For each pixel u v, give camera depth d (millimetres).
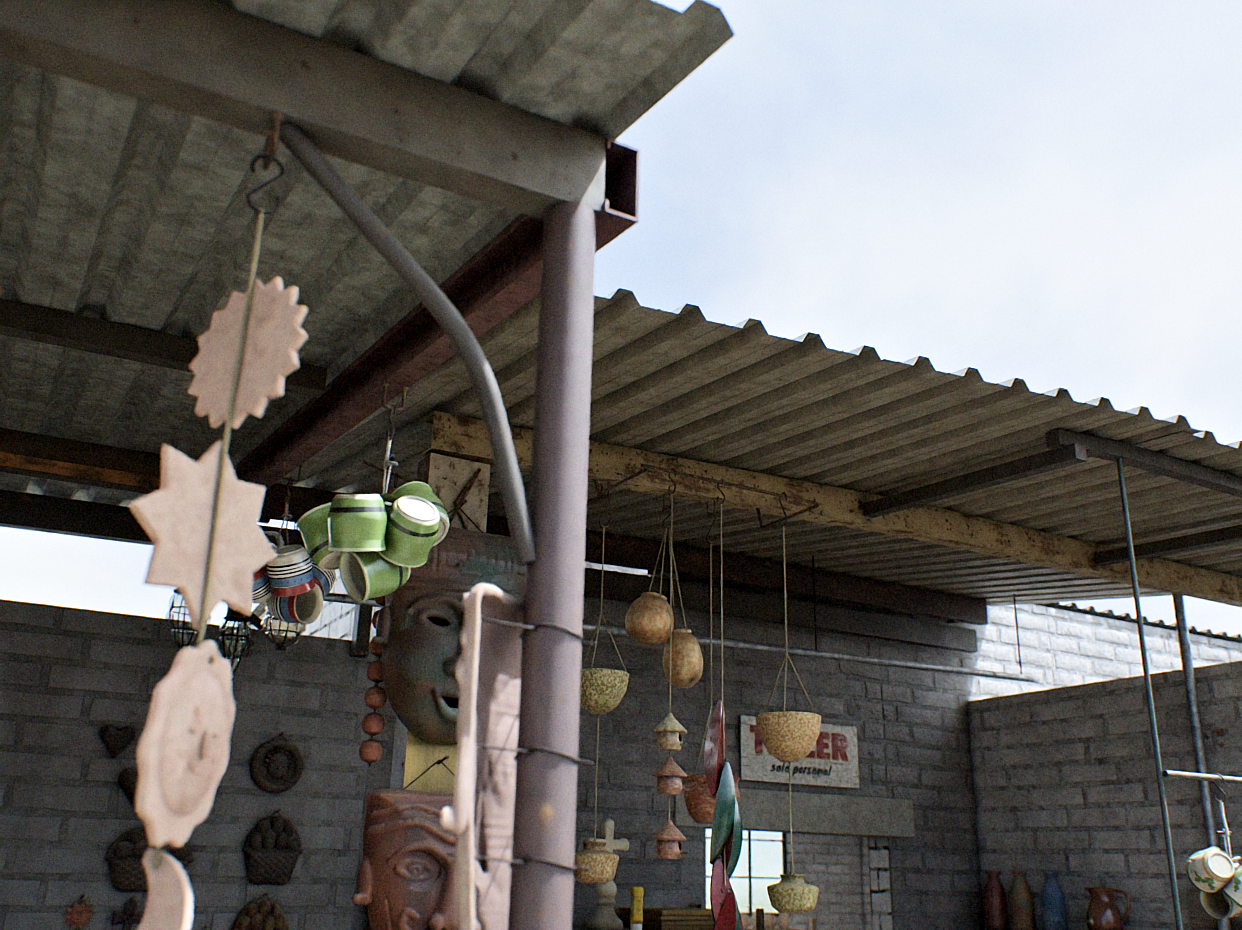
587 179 1322
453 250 1757
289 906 3830
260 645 4016
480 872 1125
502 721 1185
